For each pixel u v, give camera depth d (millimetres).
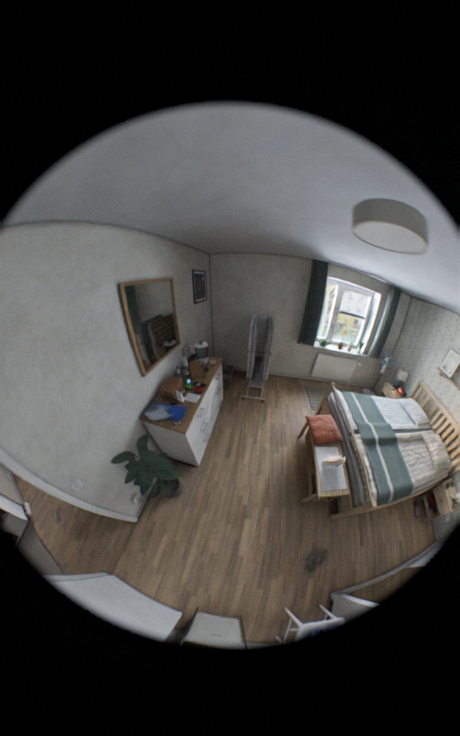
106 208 308
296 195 365
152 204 428
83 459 602
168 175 235
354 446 1138
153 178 230
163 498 1258
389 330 1752
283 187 325
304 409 2381
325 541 760
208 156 163
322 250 1199
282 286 2189
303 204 431
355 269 1494
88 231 379
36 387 351
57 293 379
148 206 437
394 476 708
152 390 1378
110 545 640
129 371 1047
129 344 1007
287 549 789
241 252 1997
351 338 2361
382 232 256
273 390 2813
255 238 1222
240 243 1463
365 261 1003
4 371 178
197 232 1021
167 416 1178
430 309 952
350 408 1521
